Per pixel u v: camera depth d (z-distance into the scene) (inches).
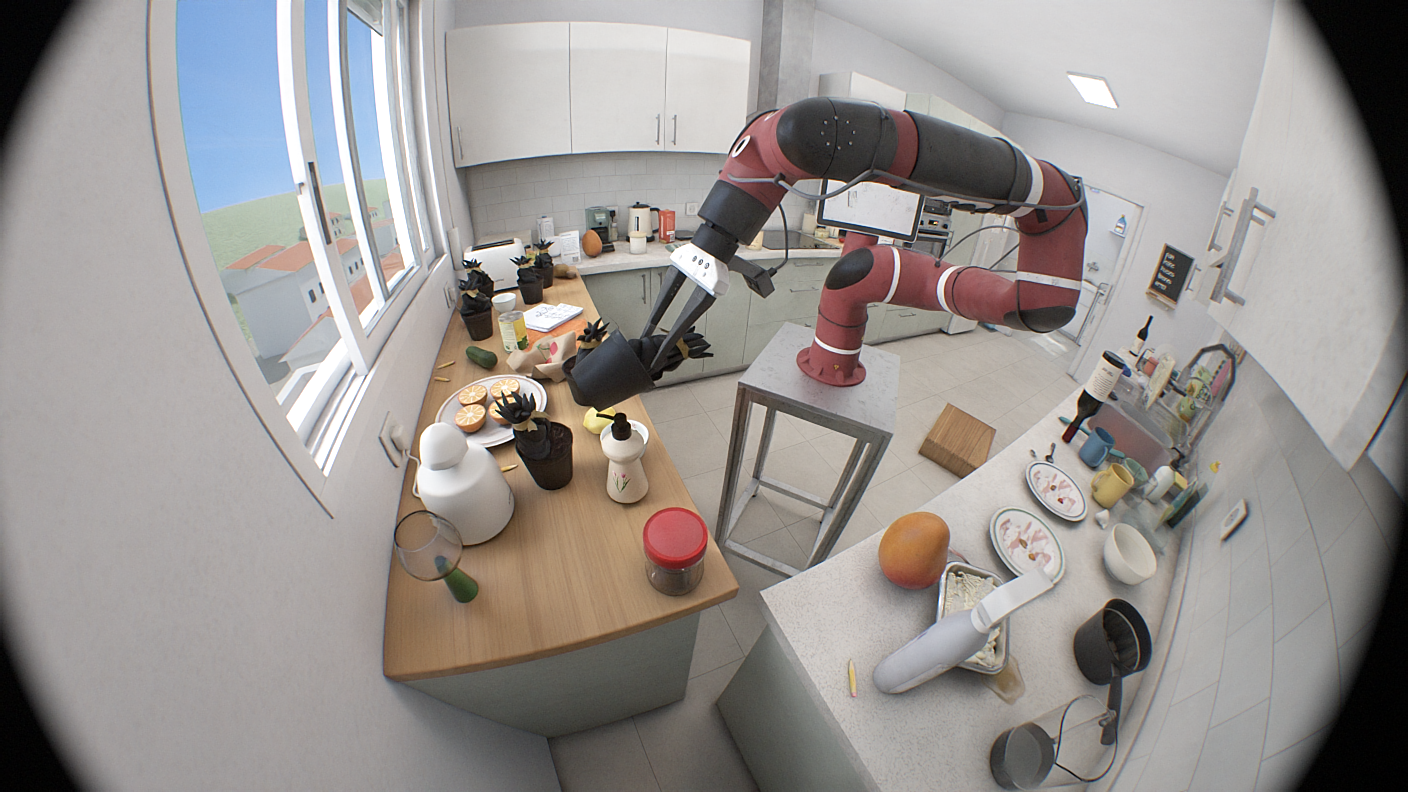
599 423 29.03
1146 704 7.74
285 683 6.82
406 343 30.72
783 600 20.14
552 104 57.55
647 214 82.73
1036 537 21.69
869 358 43.34
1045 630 15.76
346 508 15.96
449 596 17.96
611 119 63.47
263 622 7.21
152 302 4.47
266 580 8.25
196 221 6.01
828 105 10.72
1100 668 11.20
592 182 80.82
